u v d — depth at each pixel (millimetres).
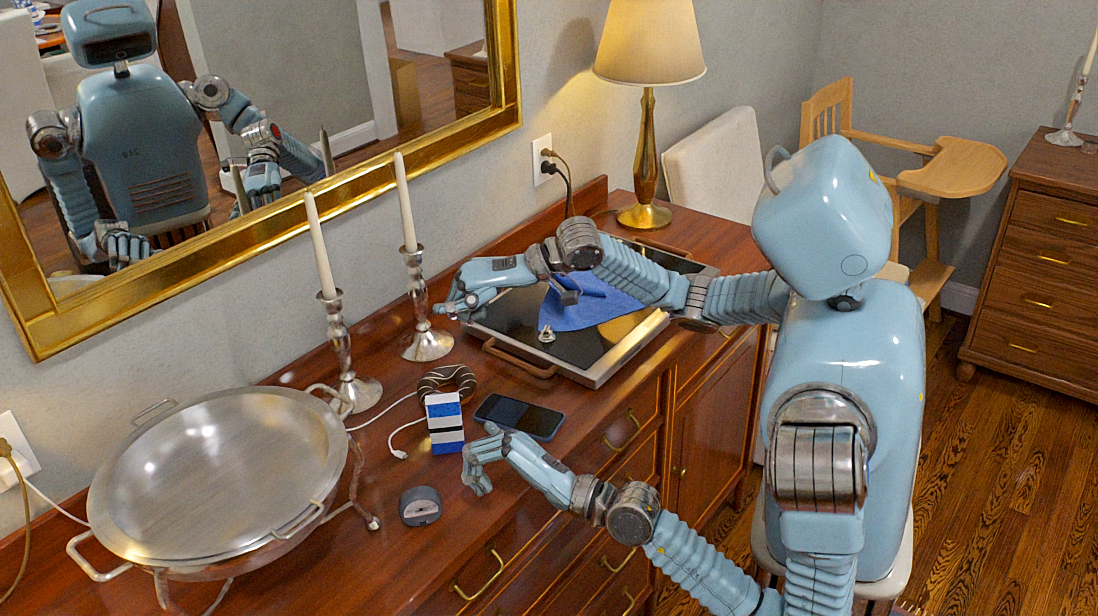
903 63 2896
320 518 1027
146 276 1165
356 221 1494
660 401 1638
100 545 1192
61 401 1151
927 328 3127
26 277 1031
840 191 831
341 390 1438
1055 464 2494
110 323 1135
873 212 858
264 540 939
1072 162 2424
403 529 1201
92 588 1126
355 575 1133
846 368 905
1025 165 2416
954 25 2734
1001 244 2545
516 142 1795
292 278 1418
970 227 3015
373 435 1377
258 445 1145
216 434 1166
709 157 2270
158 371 1263
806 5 2850
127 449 1073
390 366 1539
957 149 2711
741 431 2152
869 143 3110
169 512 1042
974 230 3011
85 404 1182
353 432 1385
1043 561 2191
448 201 1679
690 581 1054
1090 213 2326
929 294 2820
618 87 2052
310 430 1151
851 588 949
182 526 1022
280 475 1093
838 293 886
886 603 1092
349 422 1407
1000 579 2149
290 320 1444
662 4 1643
